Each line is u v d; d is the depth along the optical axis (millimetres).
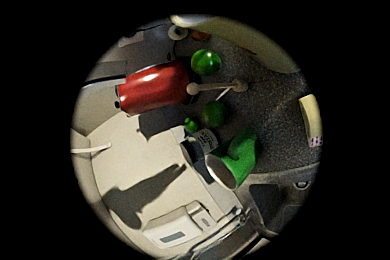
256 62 63
